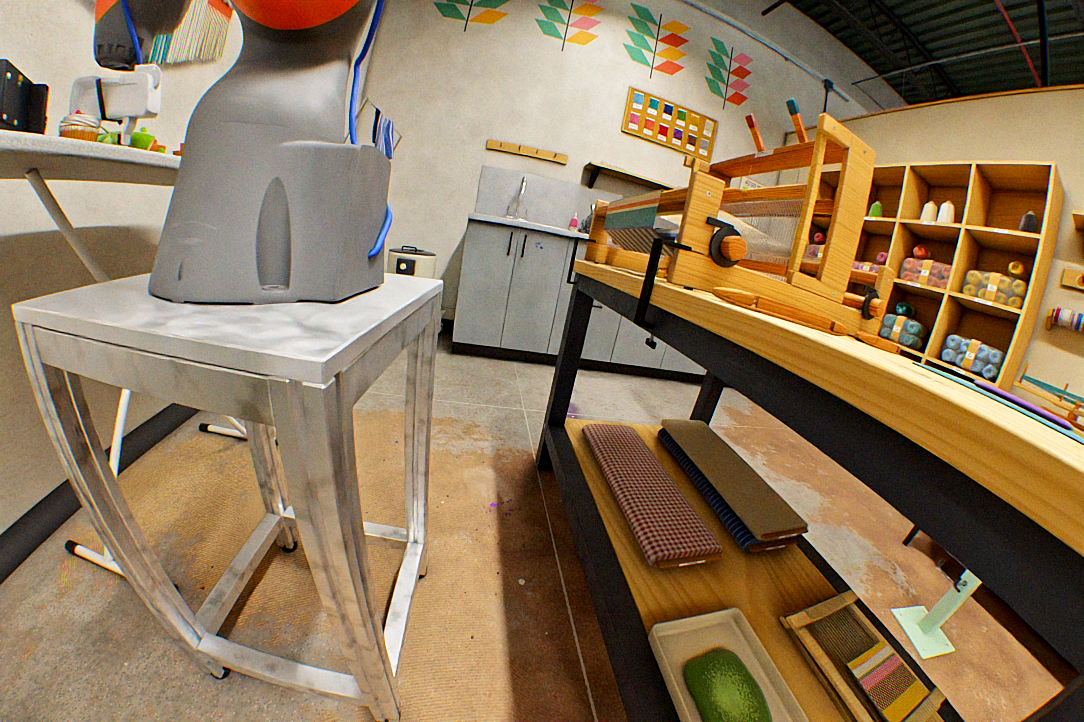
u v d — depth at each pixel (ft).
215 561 1.851
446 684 1.630
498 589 2.416
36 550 1.014
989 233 2.733
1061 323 1.943
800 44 7.018
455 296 8.510
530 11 6.101
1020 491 0.253
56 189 1.124
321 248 0.884
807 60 7.238
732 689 1.226
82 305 0.516
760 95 7.403
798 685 1.230
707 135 7.709
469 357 7.279
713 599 1.858
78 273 1.517
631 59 6.822
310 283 0.891
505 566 2.646
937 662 1.504
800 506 3.965
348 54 0.941
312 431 0.609
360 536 0.839
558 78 6.862
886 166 4.352
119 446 1.574
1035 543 0.223
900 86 7.295
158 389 0.549
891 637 1.403
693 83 7.178
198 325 0.580
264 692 1.213
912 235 4.409
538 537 3.029
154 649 1.081
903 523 3.619
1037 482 0.228
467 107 6.876
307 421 0.600
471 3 5.843
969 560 0.331
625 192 8.117
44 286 1.210
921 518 0.453
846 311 1.954
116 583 1.272
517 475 3.873
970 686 1.152
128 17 0.621
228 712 1.012
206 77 2.251
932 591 2.322
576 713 1.569
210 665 1.081
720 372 1.221
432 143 7.081
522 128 7.238
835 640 1.474
